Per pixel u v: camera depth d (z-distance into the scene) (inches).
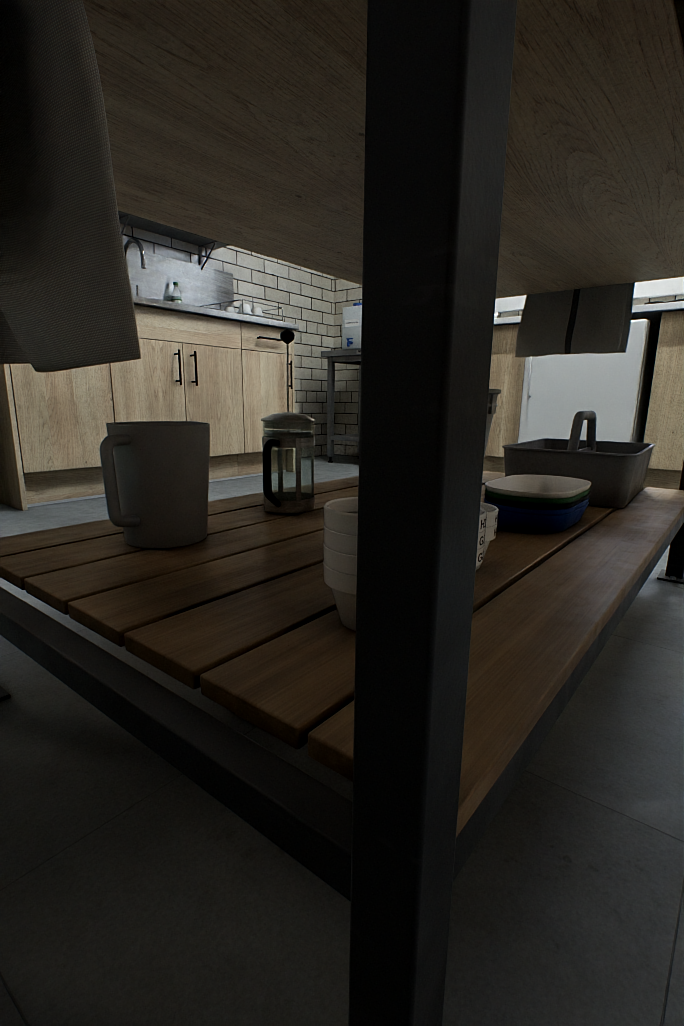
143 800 23.10
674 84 19.47
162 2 15.76
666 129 22.65
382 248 7.45
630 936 17.45
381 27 6.91
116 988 15.73
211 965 16.40
